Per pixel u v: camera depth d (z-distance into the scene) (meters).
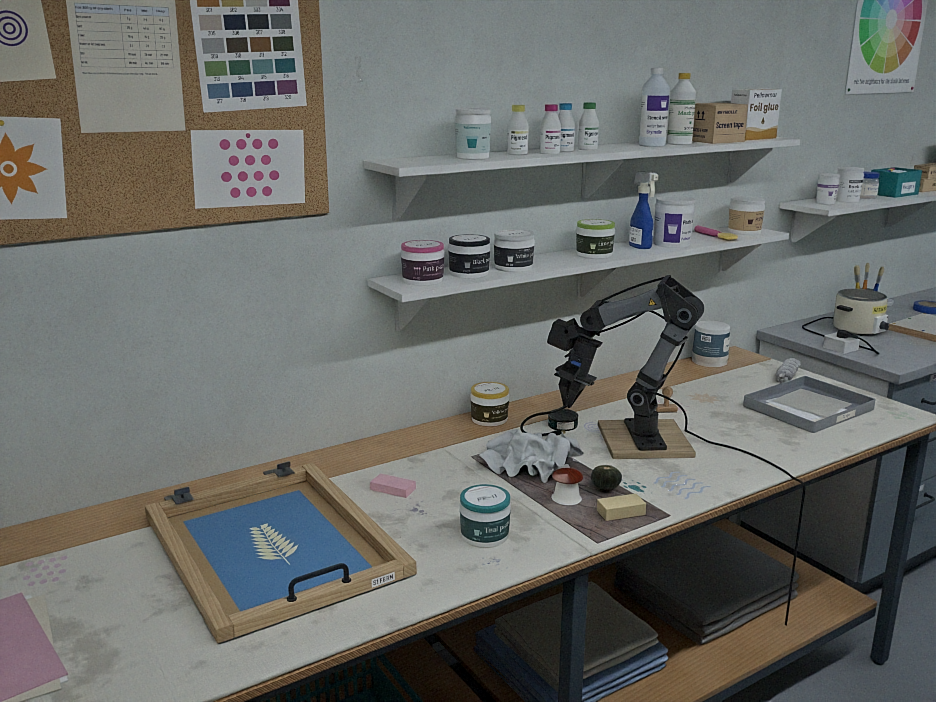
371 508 1.974
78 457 1.945
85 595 1.653
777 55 2.831
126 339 1.933
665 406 2.510
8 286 1.776
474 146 2.133
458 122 2.131
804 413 2.490
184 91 1.848
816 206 2.949
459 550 1.807
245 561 1.756
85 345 1.889
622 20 2.449
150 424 2.015
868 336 3.073
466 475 2.131
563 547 1.819
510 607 2.676
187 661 1.473
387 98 2.122
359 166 2.129
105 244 1.856
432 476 2.125
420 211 2.257
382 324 2.285
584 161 2.266
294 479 2.071
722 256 2.937
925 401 2.848
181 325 1.993
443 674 2.385
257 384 2.135
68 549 1.807
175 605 1.623
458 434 2.364
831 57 2.979
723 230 2.851
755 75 2.800
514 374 2.579
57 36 1.693
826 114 3.045
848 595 2.740
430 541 1.840
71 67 1.721
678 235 2.569
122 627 1.560
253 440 2.170
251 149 1.957
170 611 1.606
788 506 3.171
